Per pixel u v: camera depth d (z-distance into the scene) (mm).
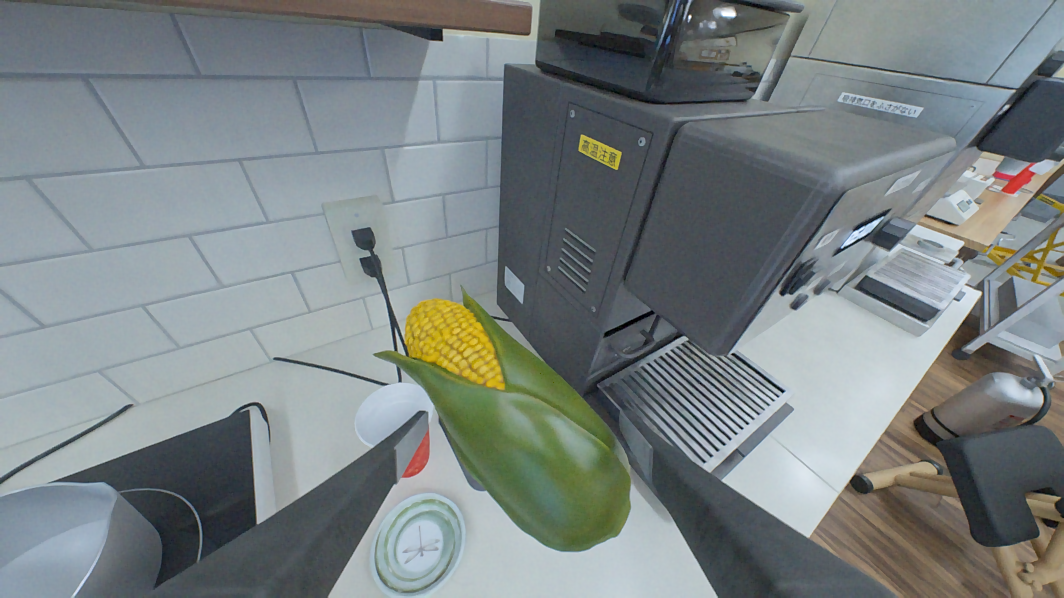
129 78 292
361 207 437
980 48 547
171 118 319
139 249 361
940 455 1538
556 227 419
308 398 485
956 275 812
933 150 276
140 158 323
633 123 283
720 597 78
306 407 475
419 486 412
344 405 482
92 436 420
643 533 397
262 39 321
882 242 339
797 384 593
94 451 407
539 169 411
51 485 270
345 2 198
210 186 363
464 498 407
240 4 178
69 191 311
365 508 96
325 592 77
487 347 152
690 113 273
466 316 166
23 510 275
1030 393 1319
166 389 462
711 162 240
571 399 148
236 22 306
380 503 106
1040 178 2156
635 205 307
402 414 419
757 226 228
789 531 75
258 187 386
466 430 140
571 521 127
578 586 354
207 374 480
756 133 239
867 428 537
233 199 380
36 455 398
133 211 342
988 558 1234
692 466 104
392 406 404
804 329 709
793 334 694
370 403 379
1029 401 1311
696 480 96
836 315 757
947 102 590
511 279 569
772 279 234
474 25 241
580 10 479
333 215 424
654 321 499
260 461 375
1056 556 1020
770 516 80
